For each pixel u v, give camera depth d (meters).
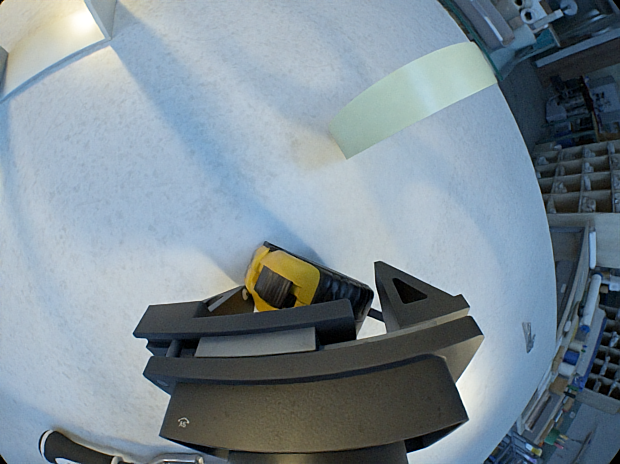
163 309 0.080
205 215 0.149
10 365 0.081
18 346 0.089
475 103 0.239
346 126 0.114
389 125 0.095
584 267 0.810
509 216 0.264
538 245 0.311
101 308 0.125
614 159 0.823
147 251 0.137
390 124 0.095
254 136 0.158
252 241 0.159
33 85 0.090
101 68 0.115
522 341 0.312
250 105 0.156
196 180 0.147
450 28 0.233
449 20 0.234
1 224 0.088
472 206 0.231
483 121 0.244
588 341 0.758
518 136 0.282
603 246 0.825
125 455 0.118
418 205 0.203
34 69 0.084
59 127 0.107
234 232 0.156
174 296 0.143
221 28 0.144
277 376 0.050
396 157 0.195
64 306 0.113
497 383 0.291
